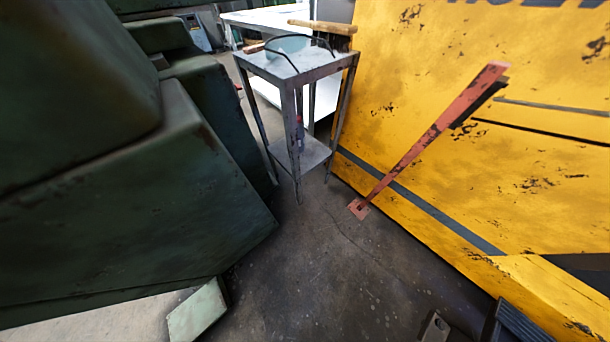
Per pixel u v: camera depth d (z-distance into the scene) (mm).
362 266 725
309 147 779
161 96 269
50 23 110
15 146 126
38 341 596
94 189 178
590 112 197
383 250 763
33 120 124
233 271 733
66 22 119
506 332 564
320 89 1433
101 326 620
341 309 631
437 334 550
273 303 652
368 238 803
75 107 135
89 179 168
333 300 651
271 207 938
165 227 293
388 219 861
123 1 346
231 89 437
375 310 624
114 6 343
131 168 190
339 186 1012
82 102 136
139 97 176
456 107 297
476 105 270
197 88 378
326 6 562
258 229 656
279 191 1007
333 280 696
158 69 359
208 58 404
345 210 906
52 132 135
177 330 568
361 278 695
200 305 613
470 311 606
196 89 378
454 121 309
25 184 145
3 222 144
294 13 985
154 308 653
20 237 159
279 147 789
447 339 538
